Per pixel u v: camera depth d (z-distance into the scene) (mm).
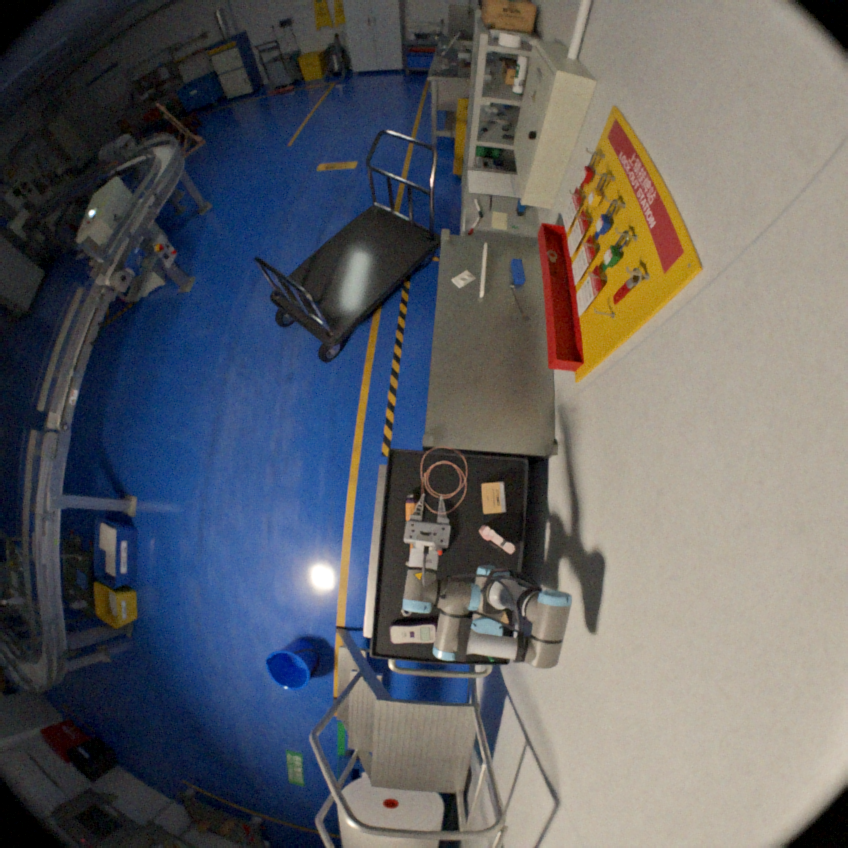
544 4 725
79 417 2121
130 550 1777
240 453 2038
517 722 906
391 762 943
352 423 2080
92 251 1242
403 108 3051
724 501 341
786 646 163
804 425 215
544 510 1121
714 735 193
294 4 2127
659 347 532
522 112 1038
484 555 1014
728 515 328
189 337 2267
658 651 393
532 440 1092
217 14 1778
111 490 1962
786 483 235
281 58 2812
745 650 222
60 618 1003
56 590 1041
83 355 1363
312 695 1642
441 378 1147
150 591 1780
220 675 1646
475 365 1158
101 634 1366
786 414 244
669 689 328
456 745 968
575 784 423
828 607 127
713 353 384
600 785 347
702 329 407
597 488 752
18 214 1734
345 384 2143
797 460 222
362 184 2632
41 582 925
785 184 177
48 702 1219
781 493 240
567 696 642
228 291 2361
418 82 3304
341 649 1516
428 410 1120
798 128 109
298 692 1644
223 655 1690
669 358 500
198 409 2117
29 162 2103
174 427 2086
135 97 2873
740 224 284
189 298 2365
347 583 1841
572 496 898
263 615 1779
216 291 2367
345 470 2009
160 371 2201
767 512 258
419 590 646
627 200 577
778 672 155
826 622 121
